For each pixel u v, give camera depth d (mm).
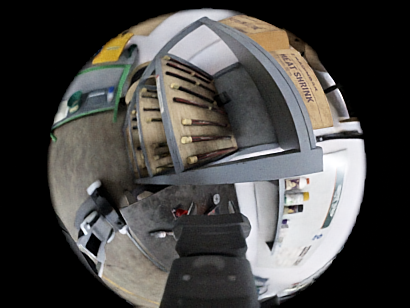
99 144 628
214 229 108
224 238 91
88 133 483
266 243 642
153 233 293
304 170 97
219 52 444
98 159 618
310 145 83
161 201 359
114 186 748
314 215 351
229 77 499
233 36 63
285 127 160
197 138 319
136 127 608
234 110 576
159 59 212
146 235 268
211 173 206
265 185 598
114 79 394
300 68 50
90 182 504
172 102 276
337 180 208
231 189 771
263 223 659
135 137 624
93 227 173
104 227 256
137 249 706
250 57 103
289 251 486
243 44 69
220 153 421
